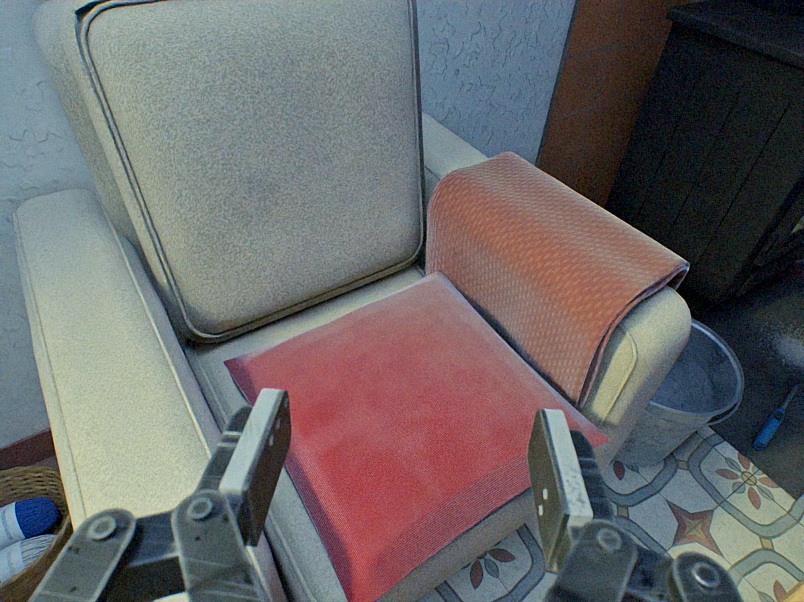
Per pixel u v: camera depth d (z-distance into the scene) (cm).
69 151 77.7
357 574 52.1
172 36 55.2
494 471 58.3
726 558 103.3
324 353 66.6
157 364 55.8
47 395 55.0
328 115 68.7
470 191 78.4
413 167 81.9
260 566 44.2
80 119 62.2
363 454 57.6
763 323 150.2
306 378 64.3
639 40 133.0
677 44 119.2
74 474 47.6
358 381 63.2
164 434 49.5
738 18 112.7
